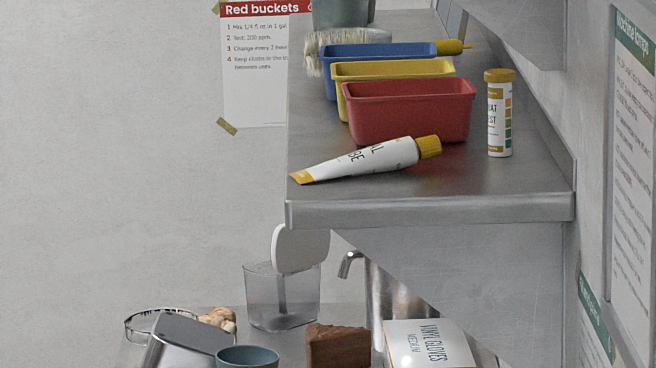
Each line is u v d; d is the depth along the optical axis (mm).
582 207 1831
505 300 1996
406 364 2676
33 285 4112
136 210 4056
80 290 4112
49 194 4051
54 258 4092
